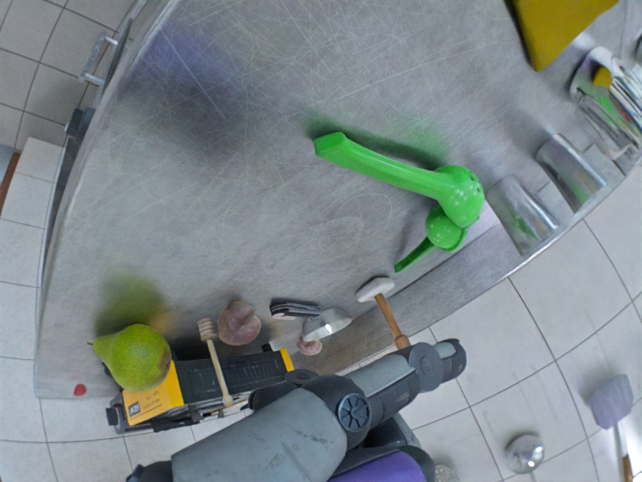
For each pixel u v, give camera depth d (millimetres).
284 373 533
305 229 268
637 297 327
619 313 349
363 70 150
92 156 127
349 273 410
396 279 543
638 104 150
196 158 159
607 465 255
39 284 589
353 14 120
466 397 510
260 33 114
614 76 166
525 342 464
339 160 182
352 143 182
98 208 154
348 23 123
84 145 135
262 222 234
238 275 291
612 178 382
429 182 220
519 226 327
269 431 95
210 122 144
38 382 342
